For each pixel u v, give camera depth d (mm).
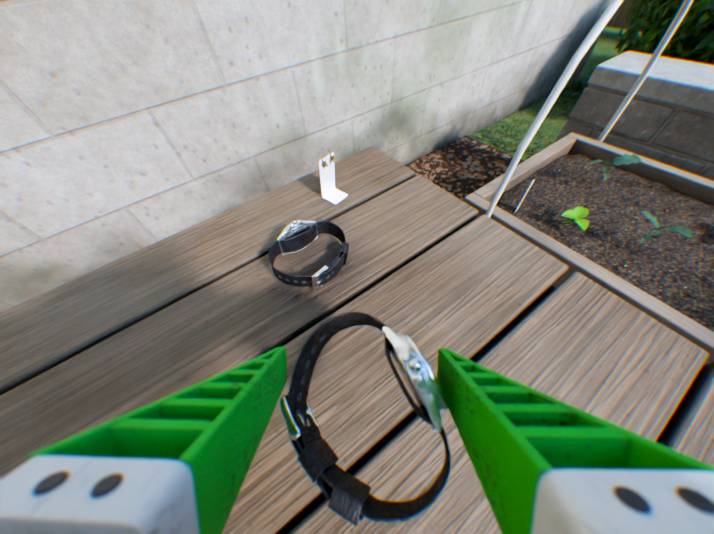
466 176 1230
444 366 110
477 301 227
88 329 237
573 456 61
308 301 239
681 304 502
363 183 344
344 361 203
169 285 262
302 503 154
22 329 242
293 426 104
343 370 199
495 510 67
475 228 280
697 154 707
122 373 209
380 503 98
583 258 543
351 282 248
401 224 292
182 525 50
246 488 160
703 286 518
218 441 63
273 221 310
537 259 249
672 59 769
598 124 843
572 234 625
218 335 224
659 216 639
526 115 1580
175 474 50
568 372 187
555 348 198
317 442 110
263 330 224
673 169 700
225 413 69
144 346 223
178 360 213
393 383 191
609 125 774
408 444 168
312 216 311
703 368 190
